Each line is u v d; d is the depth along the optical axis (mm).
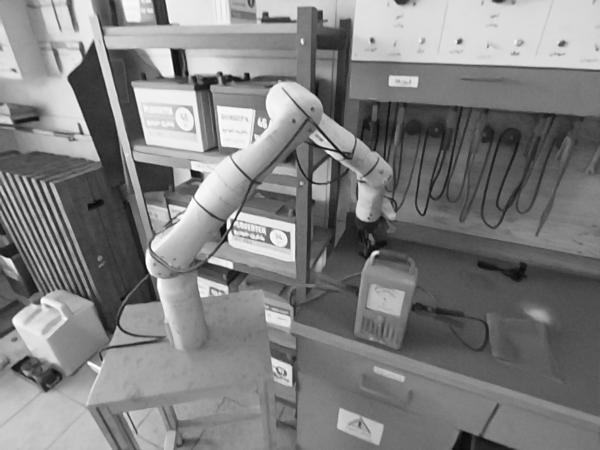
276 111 598
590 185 880
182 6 1110
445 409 759
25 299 2070
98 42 901
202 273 1330
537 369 697
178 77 1019
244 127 893
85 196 1489
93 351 1686
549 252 1003
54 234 1572
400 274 670
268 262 1084
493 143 926
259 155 607
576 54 643
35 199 1463
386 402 830
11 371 1606
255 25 726
